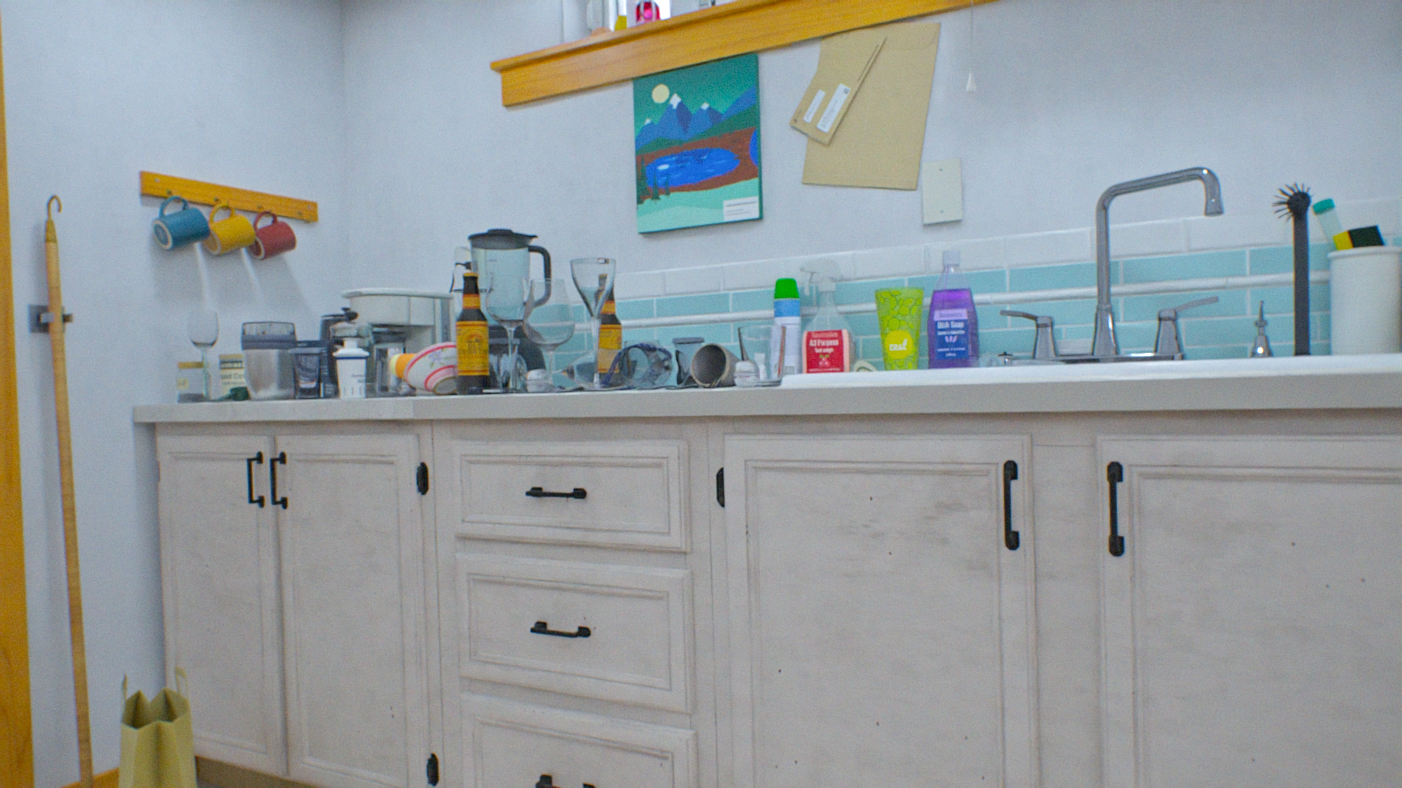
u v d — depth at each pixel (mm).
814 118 2030
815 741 1426
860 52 1977
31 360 2021
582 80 2311
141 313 2225
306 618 1975
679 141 2183
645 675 1570
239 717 2094
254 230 2428
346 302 2737
